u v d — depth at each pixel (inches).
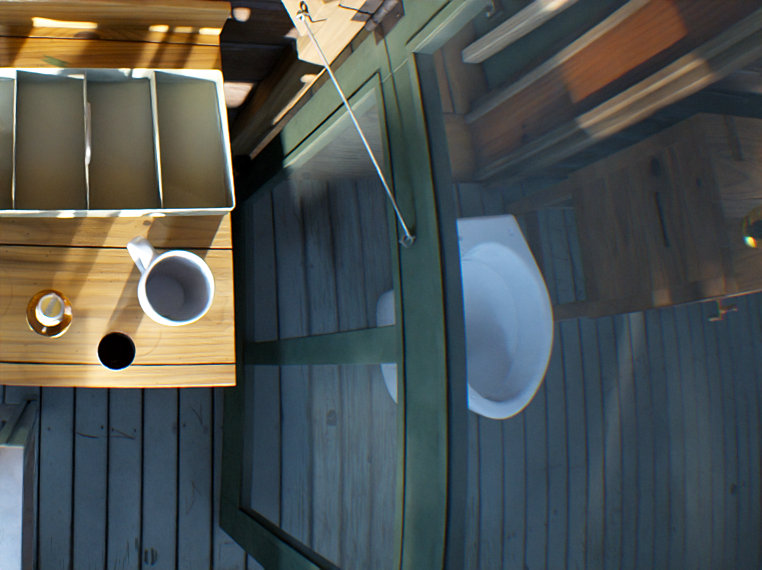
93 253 31.46
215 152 30.94
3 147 30.48
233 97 47.61
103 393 58.45
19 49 35.00
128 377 29.51
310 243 64.38
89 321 30.33
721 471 55.29
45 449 56.40
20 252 31.29
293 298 62.37
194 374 29.68
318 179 66.80
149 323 30.43
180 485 55.73
